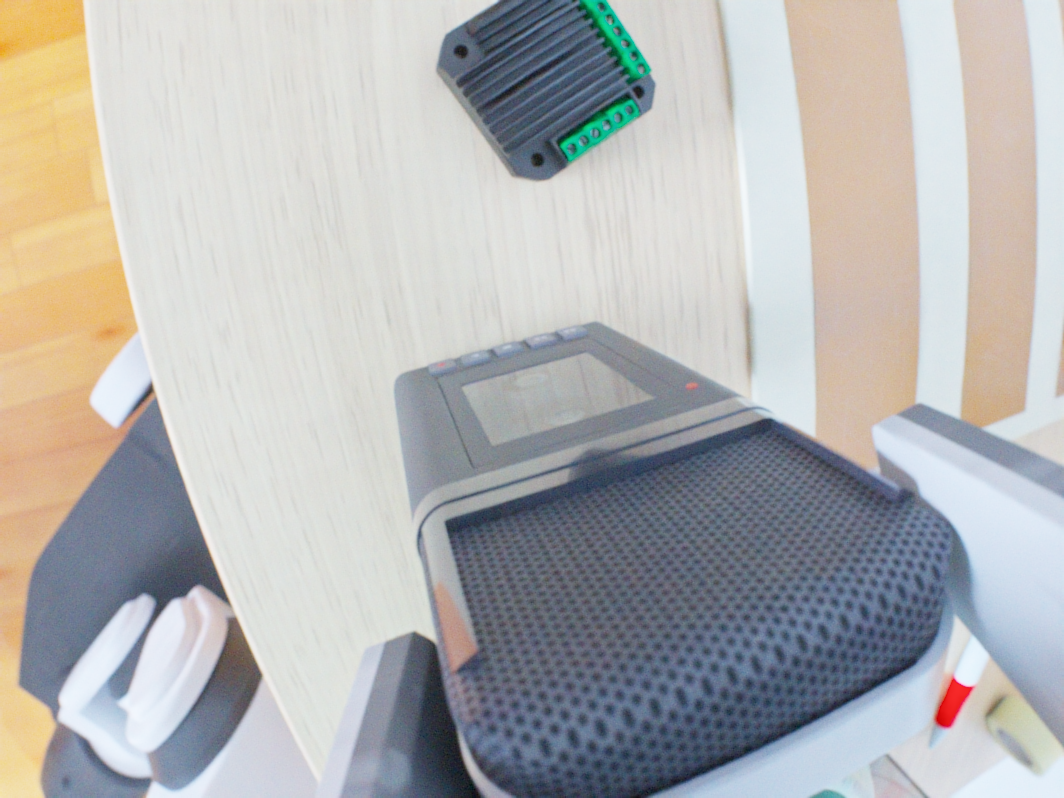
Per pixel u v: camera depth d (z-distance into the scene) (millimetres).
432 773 57
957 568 62
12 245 684
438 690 69
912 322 192
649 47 148
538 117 138
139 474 672
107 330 761
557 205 155
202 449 149
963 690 265
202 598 421
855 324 185
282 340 147
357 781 51
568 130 137
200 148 128
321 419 155
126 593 706
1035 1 170
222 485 153
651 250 165
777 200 167
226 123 128
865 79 162
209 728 316
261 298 143
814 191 168
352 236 144
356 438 159
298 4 124
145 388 625
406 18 132
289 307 145
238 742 320
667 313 171
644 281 167
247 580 162
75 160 682
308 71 130
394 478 165
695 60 152
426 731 61
